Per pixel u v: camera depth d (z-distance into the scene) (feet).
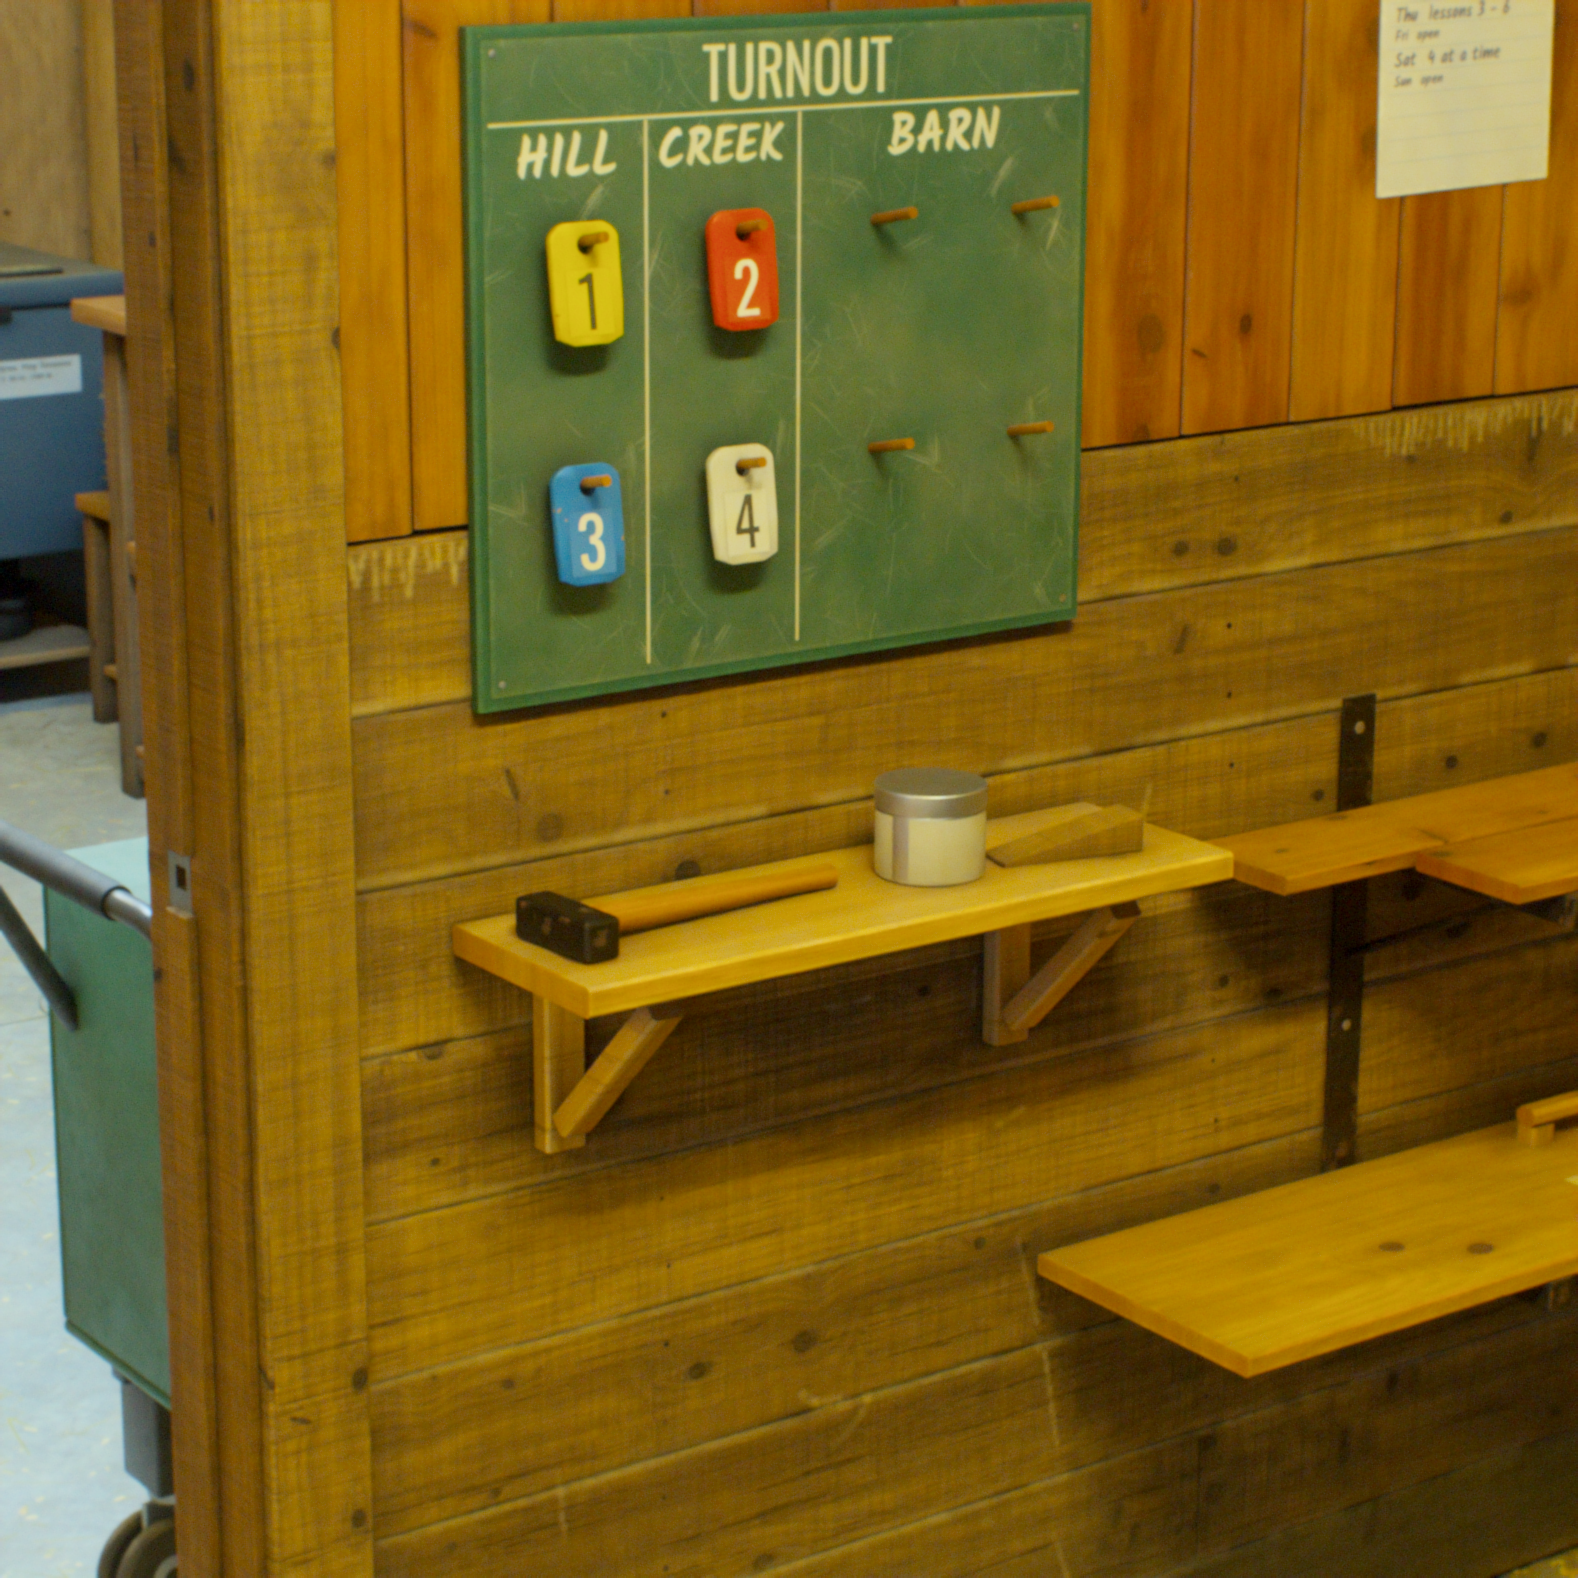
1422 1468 12.365
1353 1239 11.184
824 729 10.235
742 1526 10.681
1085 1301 11.294
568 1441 10.247
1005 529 10.386
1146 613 10.834
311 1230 9.529
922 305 10.049
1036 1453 11.307
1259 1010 11.471
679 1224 10.307
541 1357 10.128
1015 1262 11.087
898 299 9.997
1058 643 10.662
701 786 10.031
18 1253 15.483
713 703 9.995
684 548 9.764
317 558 9.119
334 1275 9.600
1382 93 10.924
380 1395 9.844
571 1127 9.818
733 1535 10.668
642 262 9.498
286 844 9.241
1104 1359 11.389
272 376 8.941
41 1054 17.876
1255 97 10.651
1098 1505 11.512
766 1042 10.348
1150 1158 11.319
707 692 9.975
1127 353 10.579
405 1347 9.856
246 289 8.851
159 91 8.879
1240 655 11.090
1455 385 11.370
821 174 9.763
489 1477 10.115
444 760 9.537
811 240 9.790
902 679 10.357
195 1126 9.550
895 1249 10.798
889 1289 10.816
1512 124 11.262
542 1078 9.861
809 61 9.664
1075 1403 11.357
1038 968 10.883
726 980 9.385
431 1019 9.682
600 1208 10.135
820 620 10.076
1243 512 10.970
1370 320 11.103
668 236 9.527
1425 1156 11.858
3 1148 16.658
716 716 10.010
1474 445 11.473
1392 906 11.700
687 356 9.640
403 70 9.059
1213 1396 11.708
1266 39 10.629
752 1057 10.330
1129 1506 11.594
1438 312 11.262
